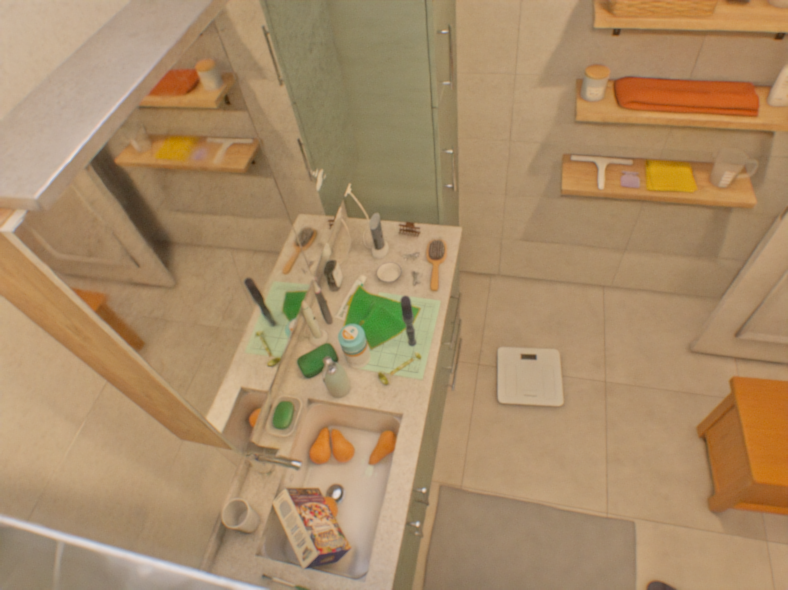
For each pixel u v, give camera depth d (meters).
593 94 1.692
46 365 0.757
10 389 0.702
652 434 2.202
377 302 1.721
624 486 2.087
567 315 2.612
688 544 1.932
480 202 2.409
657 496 2.049
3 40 0.635
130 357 0.755
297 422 1.497
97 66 0.679
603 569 1.912
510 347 2.504
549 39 1.722
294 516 1.309
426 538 2.053
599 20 1.434
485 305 2.705
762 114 1.590
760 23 1.343
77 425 0.827
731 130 1.837
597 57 1.735
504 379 2.405
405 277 1.780
